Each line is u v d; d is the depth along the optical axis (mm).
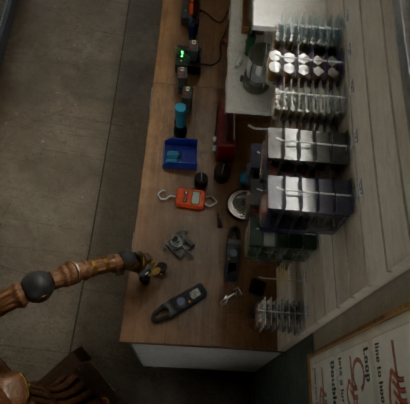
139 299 1869
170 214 2032
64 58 3471
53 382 2327
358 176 1061
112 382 2572
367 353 1003
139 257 1676
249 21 1945
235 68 1885
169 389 2575
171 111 2260
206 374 2617
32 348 2621
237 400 2574
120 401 2376
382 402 921
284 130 1132
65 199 3003
